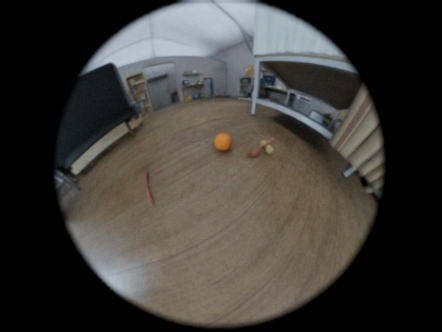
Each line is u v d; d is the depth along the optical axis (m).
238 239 0.156
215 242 0.153
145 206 0.202
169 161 0.359
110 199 0.171
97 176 0.249
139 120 0.874
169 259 0.099
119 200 0.186
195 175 0.305
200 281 0.065
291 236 0.125
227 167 0.328
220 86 3.315
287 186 0.251
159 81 2.865
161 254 0.103
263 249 0.123
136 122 0.738
